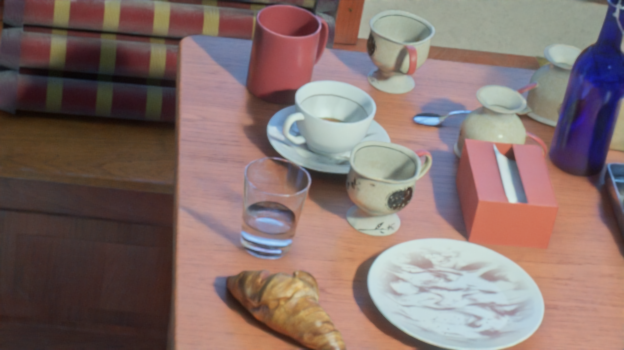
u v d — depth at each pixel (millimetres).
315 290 1831
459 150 2161
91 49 2634
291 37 2152
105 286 2655
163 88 2670
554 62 2238
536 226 2002
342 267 1923
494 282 1930
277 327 1789
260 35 2168
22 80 2620
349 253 1948
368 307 1869
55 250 2615
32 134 2604
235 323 1807
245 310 1828
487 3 3025
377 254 1955
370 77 2285
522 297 1904
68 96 2624
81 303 2667
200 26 2664
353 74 2292
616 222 2091
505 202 1982
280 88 2185
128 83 2698
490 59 3044
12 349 2700
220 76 2231
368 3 3006
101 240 2613
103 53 2636
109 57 2636
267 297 1786
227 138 2109
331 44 2704
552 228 2005
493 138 2122
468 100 2283
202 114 2146
